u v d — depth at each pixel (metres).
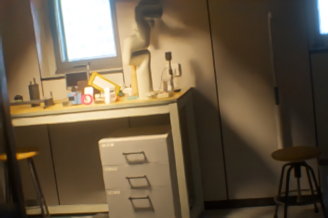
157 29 4.229
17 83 4.509
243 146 4.235
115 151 3.845
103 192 4.505
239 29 4.114
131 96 3.866
